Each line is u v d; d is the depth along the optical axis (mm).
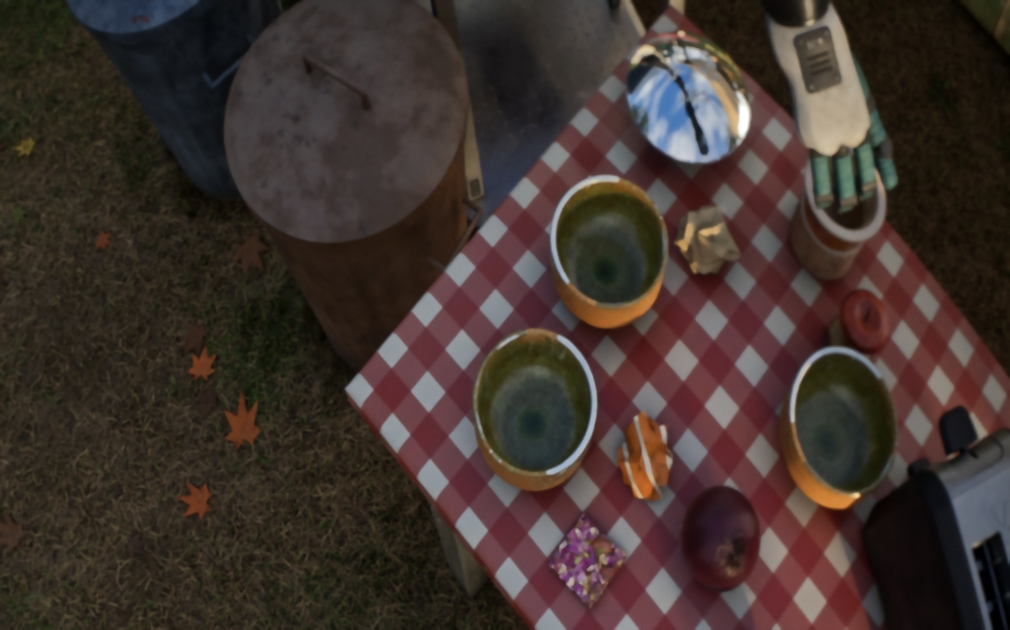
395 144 1311
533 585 877
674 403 870
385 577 1816
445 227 1457
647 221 868
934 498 628
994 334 1545
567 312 918
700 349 872
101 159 2232
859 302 766
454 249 1451
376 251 1383
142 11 1513
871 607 776
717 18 1861
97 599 1997
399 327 967
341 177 1325
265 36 1432
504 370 899
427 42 1342
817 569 800
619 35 1758
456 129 1311
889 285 823
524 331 852
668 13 949
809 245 822
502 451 894
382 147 1313
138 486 2020
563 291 872
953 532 612
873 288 828
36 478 2093
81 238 2199
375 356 967
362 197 1318
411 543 1830
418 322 960
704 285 882
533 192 953
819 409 813
